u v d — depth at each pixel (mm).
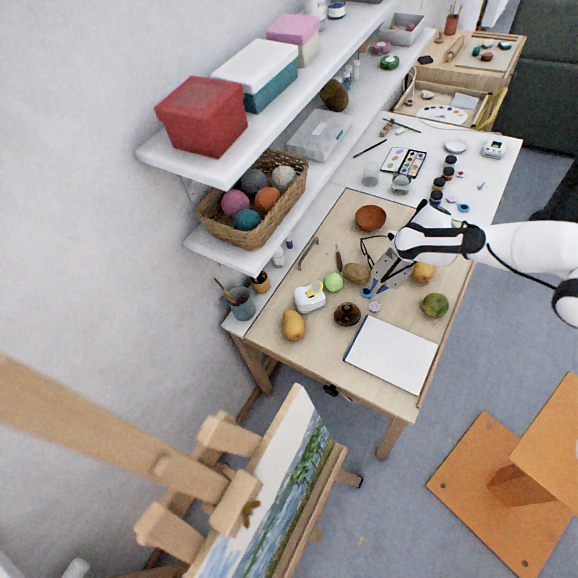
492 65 1935
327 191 1602
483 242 806
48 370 749
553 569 1403
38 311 683
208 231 974
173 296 1016
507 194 2495
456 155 1647
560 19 2124
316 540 1228
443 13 2341
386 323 1205
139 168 762
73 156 634
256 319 1279
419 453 1667
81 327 782
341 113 1216
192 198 930
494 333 1950
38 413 305
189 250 1004
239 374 1619
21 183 579
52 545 958
